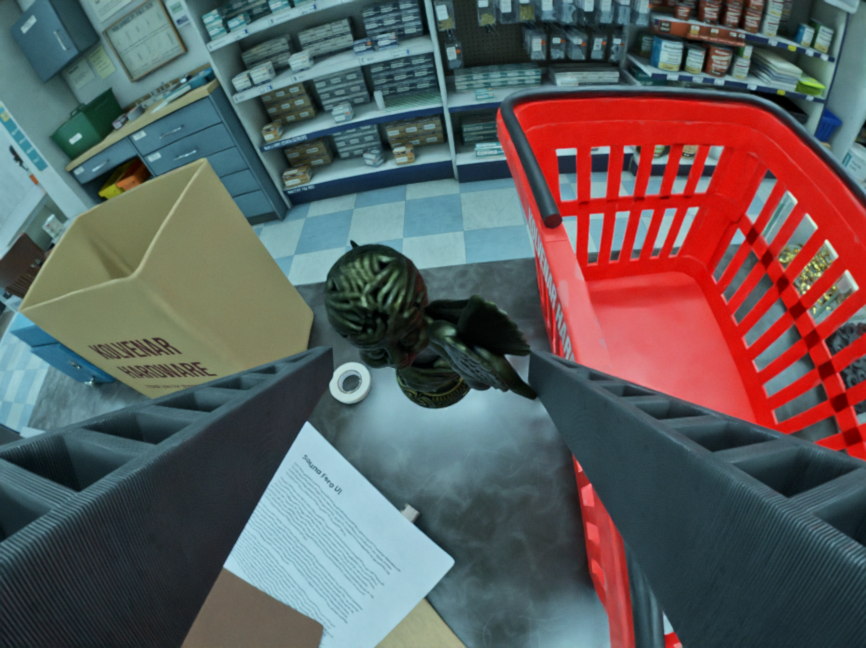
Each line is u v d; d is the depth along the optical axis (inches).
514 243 64.17
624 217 63.65
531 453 13.20
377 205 76.67
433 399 7.72
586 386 2.39
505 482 12.78
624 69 61.02
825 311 12.94
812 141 7.58
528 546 11.35
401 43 54.24
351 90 65.94
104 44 48.92
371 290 3.40
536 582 10.59
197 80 51.97
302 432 14.22
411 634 10.07
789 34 43.78
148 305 8.84
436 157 73.93
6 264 39.95
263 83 56.35
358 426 14.97
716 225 13.53
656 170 67.92
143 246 13.90
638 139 11.19
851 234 6.75
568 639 9.22
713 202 12.86
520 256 62.30
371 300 3.41
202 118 56.13
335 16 55.10
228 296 11.77
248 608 10.93
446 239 67.41
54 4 32.64
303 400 2.84
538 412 14.02
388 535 11.98
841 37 32.78
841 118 49.79
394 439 14.42
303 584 11.46
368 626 10.38
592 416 2.25
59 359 16.17
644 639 3.02
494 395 14.75
